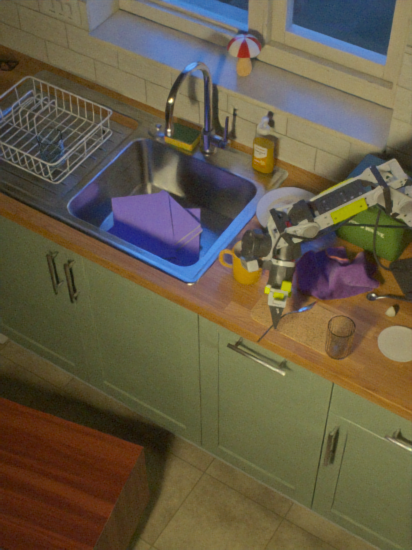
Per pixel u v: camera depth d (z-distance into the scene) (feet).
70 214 8.176
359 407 7.240
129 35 8.941
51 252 8.422
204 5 9.337
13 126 8.943
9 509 7.783
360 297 7.508
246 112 8.508
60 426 8.324
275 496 9.571
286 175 8.480
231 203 8.768
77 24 9.030
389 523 8.286
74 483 7.940
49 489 7.904
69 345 9.637
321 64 8.257
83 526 7.673
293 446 8.339
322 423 7.725
